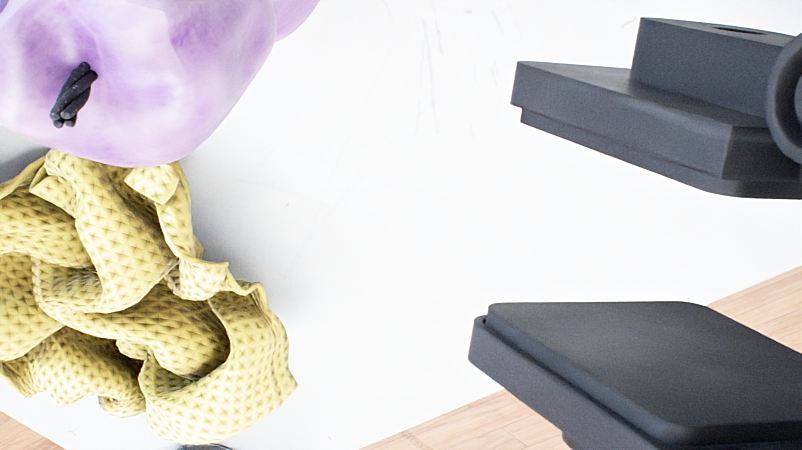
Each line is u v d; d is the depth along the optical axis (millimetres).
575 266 512
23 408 624
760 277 505
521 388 141
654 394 128
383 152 480
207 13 327
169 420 520
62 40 326
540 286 522
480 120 464
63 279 512
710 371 137
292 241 519
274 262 529
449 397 580
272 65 456
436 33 439
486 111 461
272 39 355
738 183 115
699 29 129
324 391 587
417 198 495
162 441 631
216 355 515
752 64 121
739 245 494
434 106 462
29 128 331
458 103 459
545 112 138
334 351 566
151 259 484
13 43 319
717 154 113
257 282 508
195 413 510
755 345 149
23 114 328
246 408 510
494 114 461
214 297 516
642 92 129
